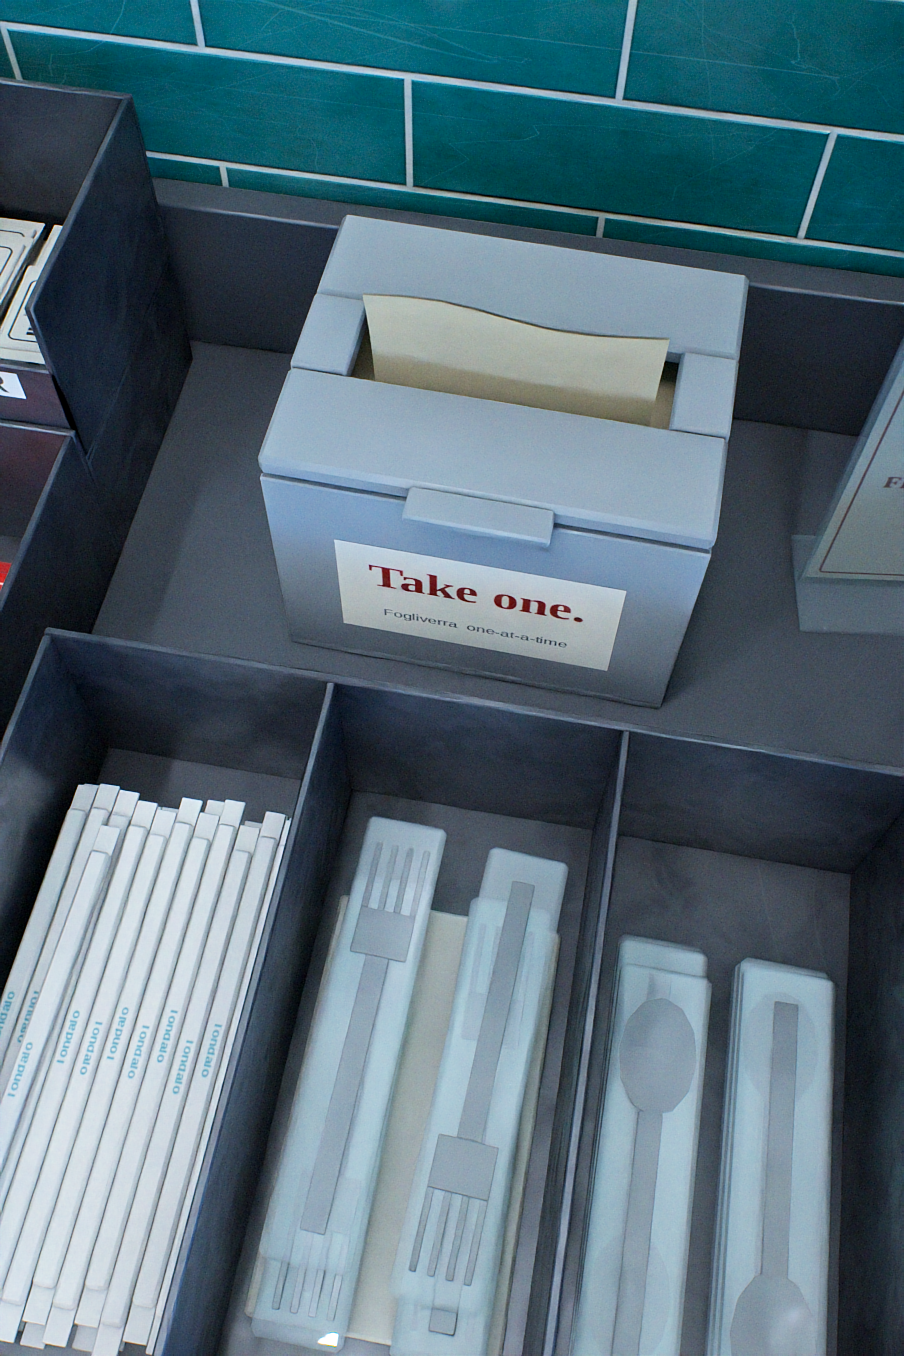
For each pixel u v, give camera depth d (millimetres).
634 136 609
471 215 667
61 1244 472
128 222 614
